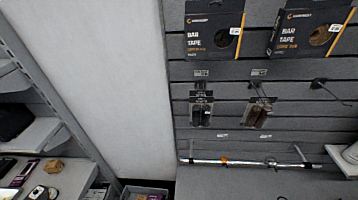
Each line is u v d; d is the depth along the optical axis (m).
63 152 1.108
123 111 0.835
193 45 0.426
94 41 0.597
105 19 0.543
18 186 0.986
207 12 0.387
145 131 0.932
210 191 0.952
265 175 1.005
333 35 0.383
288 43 0.403
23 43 0.621
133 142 1.017
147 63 0.640
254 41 0.519
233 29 0.392
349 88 0.604
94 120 0.903
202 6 0.380
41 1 0.522
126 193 1.248
